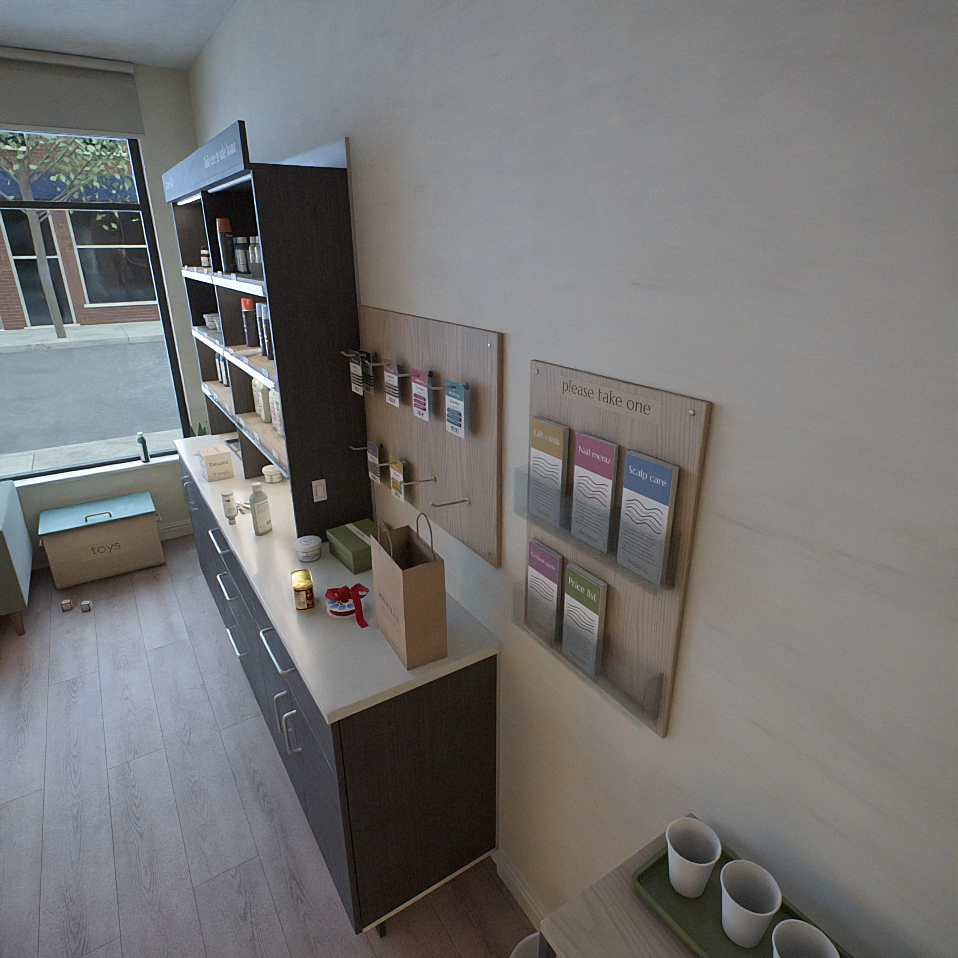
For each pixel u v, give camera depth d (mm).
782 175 746
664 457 977
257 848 1967
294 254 1784
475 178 1283
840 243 705
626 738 1228
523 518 1387
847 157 681
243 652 2540
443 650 1518
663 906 911
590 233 1036
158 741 2394
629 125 923
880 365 695
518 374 1293
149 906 1797
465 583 1704
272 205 1713
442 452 1629
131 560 3587
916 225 639
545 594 1316
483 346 1357
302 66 1955
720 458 904
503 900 1807
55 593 3419
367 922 1643
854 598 775
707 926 884
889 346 683
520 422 1322
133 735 2424
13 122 3024
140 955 1673
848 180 685
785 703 893
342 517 2132
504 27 1115
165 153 3418
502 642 1590
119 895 1828
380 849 1585
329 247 1832
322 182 1766
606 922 893
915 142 626
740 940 853
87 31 2732
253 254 2110
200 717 2515
